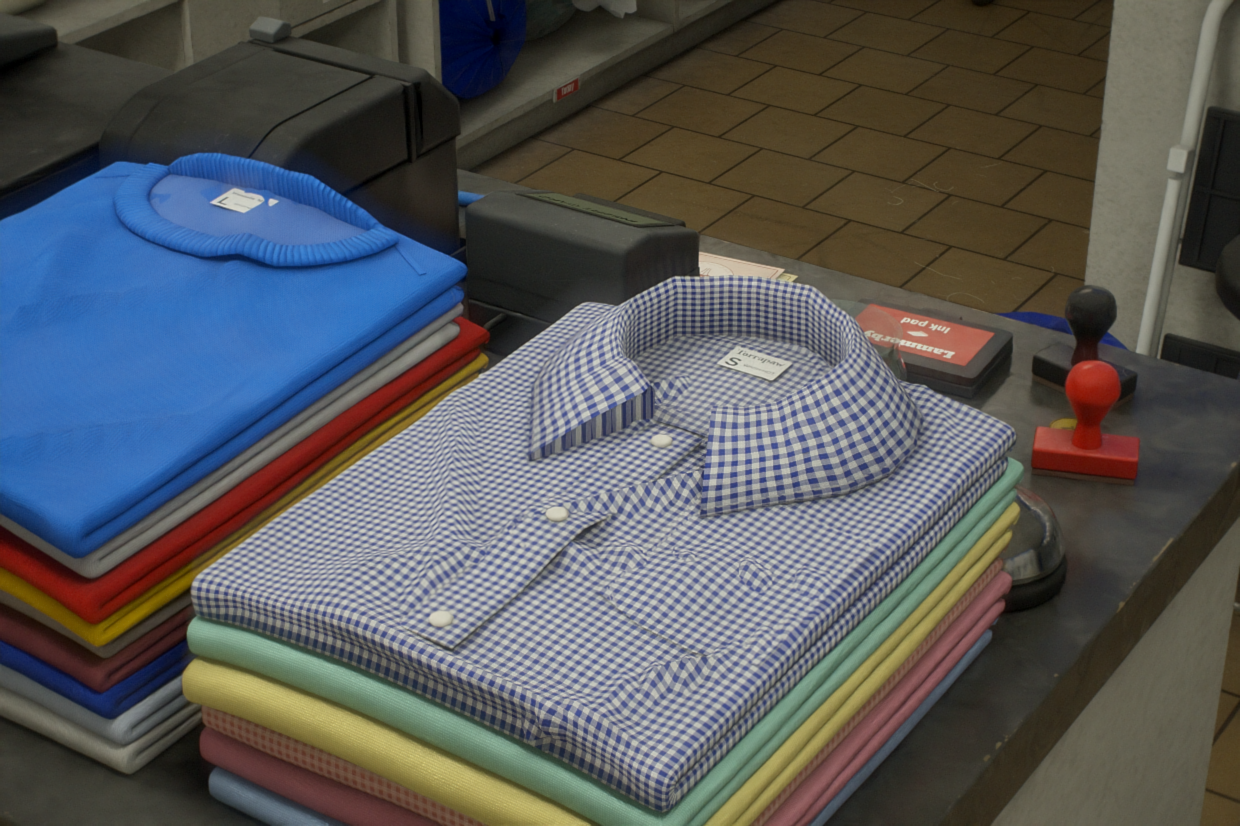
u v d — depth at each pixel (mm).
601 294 1395
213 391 1116
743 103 4718
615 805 925
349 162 1444
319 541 1044
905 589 1054
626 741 918
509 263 1426
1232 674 2986
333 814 1030
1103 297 1387
